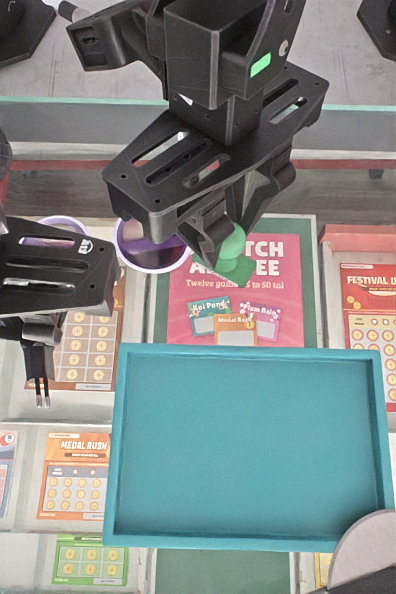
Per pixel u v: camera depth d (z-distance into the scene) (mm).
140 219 222
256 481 314
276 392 333
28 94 604
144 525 306
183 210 230
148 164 227
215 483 314
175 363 340
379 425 313
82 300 231
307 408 330
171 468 317
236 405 330
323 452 321
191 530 305
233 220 331
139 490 312
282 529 305
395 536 290
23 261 261
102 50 247
